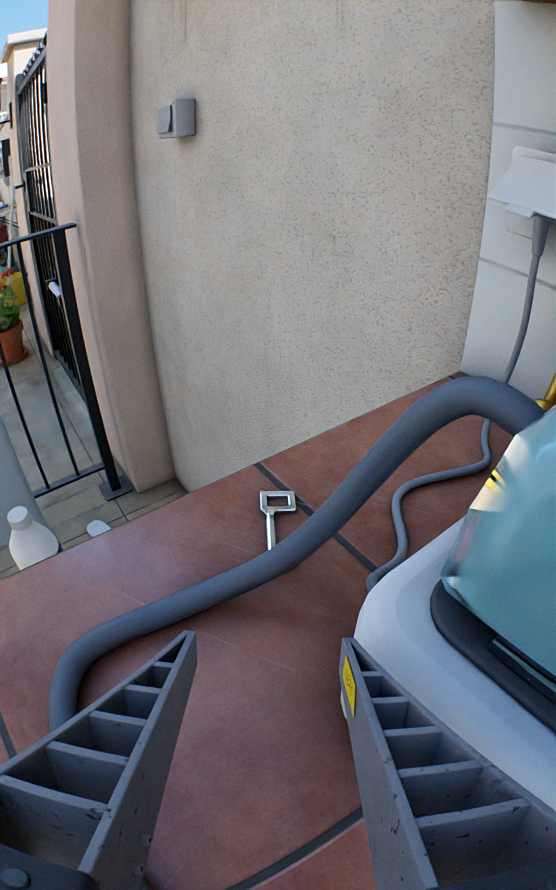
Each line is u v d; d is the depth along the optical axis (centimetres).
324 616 27.0
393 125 43.7
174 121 71.2
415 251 50.3
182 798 17.9
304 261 67.1
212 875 14.6
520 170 28.8
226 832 16.5
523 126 31.6
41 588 27.7
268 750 20.3
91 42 73.7
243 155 67.3
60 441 186.3
